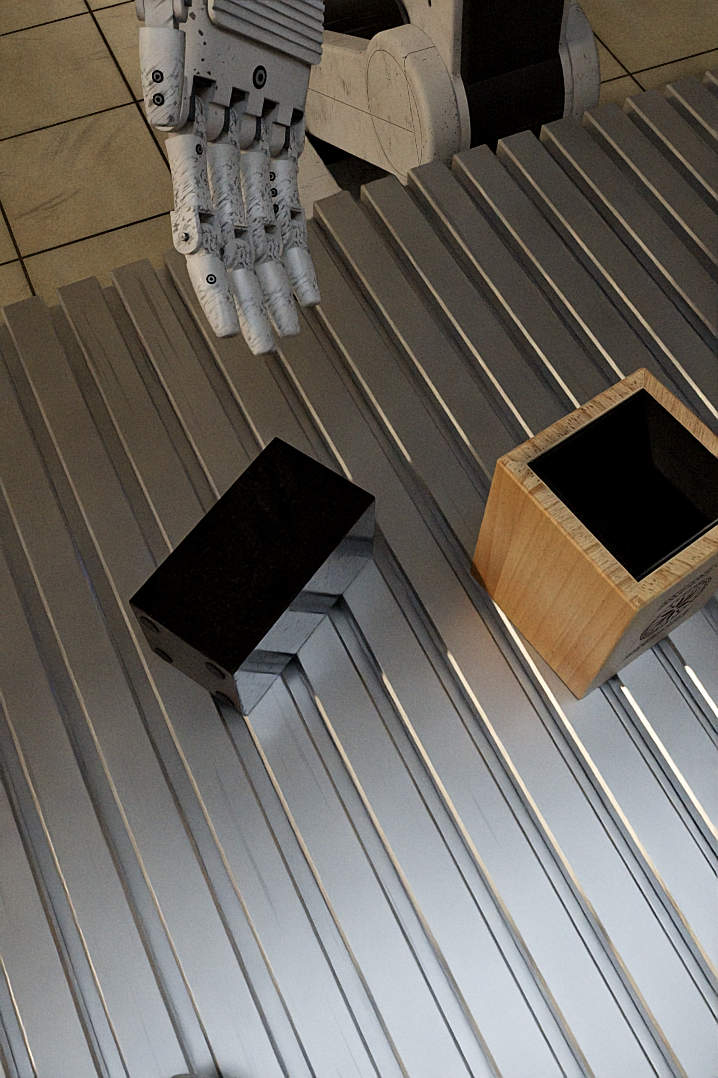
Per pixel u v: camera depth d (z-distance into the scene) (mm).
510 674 446
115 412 512
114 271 557
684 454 396
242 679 401
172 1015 380
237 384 521
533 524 385
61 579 466
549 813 417
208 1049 384
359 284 565
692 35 1943
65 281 1621
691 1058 374
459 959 390
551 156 605
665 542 442
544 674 447
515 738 433
